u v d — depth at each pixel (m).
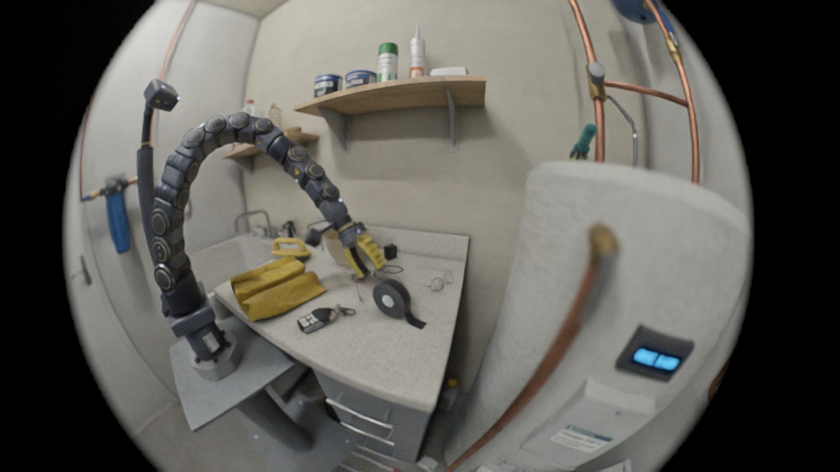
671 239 0.078
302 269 0.541
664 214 0.084
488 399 0.345
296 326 0.362
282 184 0.912
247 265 1.045
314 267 0.625
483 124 0.565
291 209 0.936
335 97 0.491
